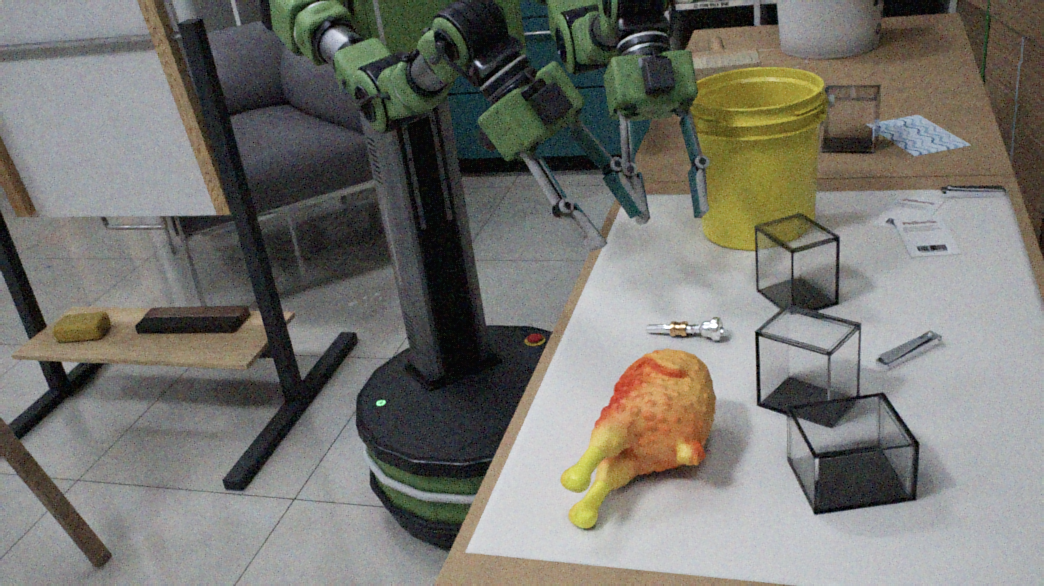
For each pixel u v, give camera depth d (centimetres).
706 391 96.8
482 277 320.0
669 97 120.6
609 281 134.0
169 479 247.8
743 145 128.2
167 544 226.1
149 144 245.1
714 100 139.9
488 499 98.3
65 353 266.6
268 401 272.9
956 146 156.6
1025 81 237.8
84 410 282.3
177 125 239.5
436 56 114.1
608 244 143.7
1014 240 128.5
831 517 89.5
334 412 263.7
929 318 115.4
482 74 111.5
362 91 139.0
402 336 293.9
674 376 96.7
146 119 240.9
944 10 338.8
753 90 140.3
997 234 130.5
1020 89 240.7
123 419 275.2
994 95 256.9
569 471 89.8
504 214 361.1
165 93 235.1
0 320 341.9
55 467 259.3
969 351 108.7
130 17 225.7
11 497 250.4
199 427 266.4
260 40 349.3
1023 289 118.0
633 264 137.3
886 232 135.2
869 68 195.4
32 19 233.1
